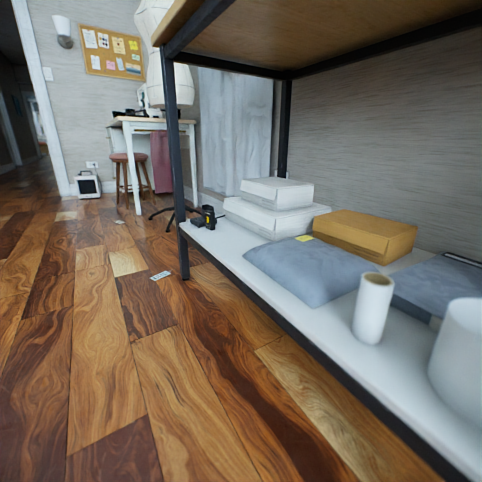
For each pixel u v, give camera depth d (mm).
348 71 896
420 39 636
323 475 447
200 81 1871
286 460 468
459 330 282
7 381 618
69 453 476
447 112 678
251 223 880
